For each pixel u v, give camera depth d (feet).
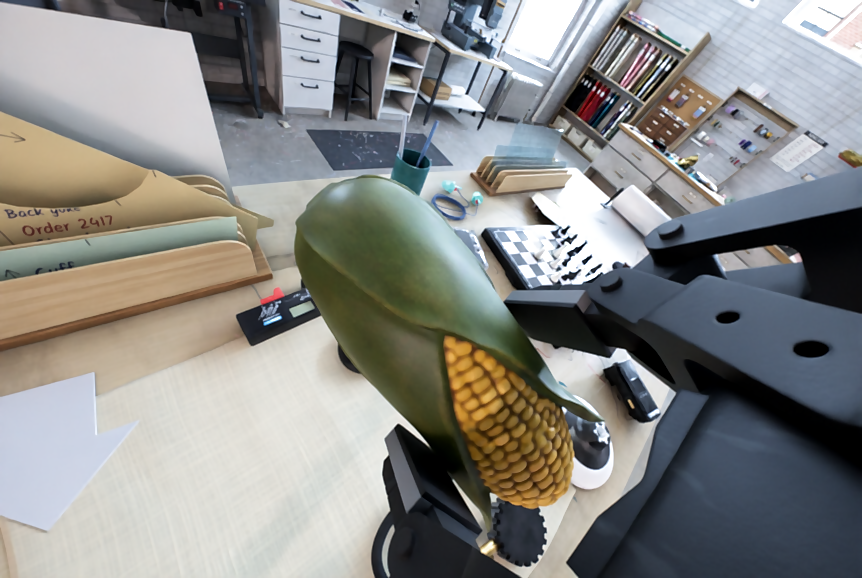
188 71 0.927
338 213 0.254
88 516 0.684
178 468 0.810
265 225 1.372
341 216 0.253
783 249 7.463
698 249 0.178
